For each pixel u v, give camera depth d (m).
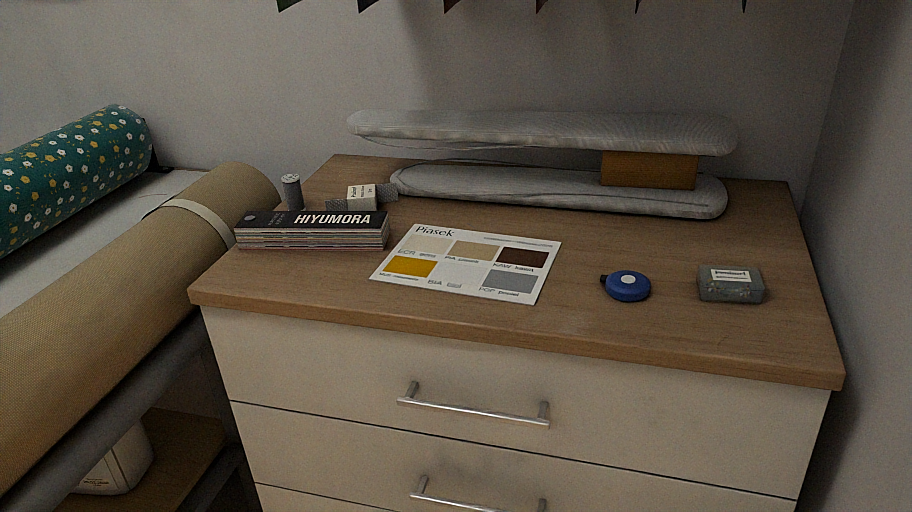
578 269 0.821
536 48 1.008
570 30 0.981
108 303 0.812
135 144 1.185
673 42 0.952
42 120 1.350
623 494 0.821
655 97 0.998
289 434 0.941
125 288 0.837
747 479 0.754
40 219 1.029
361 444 0.909
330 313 0.787
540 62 1.017
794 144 0.979
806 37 0.904
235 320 0.850
